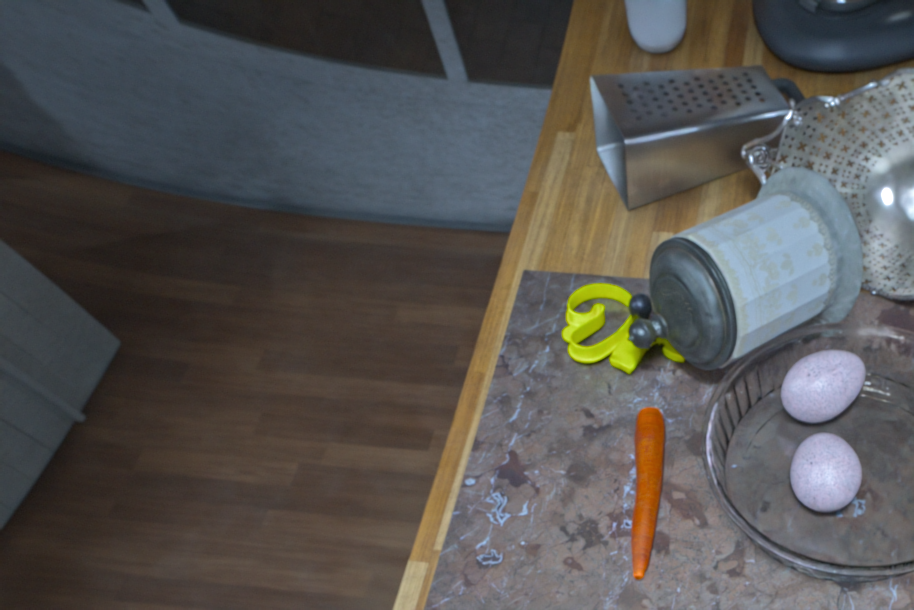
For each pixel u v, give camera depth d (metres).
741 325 0.644
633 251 0.830
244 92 1.968
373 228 2.179
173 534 1.778
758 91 0.845
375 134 1.989
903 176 0.810
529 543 0.682
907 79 0.710
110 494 1.826
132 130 2.125
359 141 2.014
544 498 0.701
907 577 0.657
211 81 1.966
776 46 0.935
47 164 2.250
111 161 2.222
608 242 0.836
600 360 0.767
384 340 2.007
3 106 2.181
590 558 0.674
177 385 1.958
